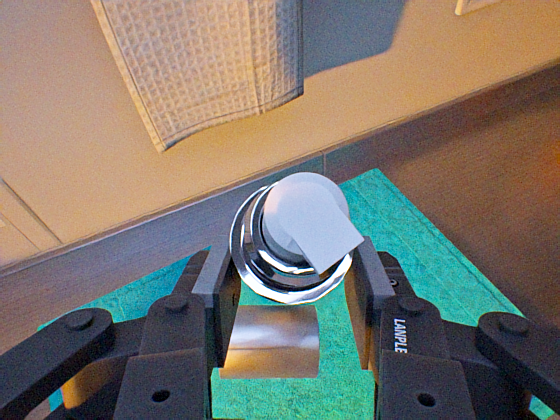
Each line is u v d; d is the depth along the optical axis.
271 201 0.073
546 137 0.622
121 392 0.059
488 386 0.079
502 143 0.621
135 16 0.292
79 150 0.416
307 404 0.411
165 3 0.296
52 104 0.372
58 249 0.496
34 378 0.068
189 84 0.350
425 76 0.557
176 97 0.353
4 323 0.495
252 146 0.514
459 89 0.610
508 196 0.558
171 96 0.350
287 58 0.372
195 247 0.543
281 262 0.084
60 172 0.425
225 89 0.368
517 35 0.577
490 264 0.497
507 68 0.623
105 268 0.533
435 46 0.524
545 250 0.504
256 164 0.540
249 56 0.349
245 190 0.549
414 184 0.583
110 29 0.291
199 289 0.096
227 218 0.570
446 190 0.573
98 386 0.081
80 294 0.512
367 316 0.096
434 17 0.489
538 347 0.075
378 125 0.589
